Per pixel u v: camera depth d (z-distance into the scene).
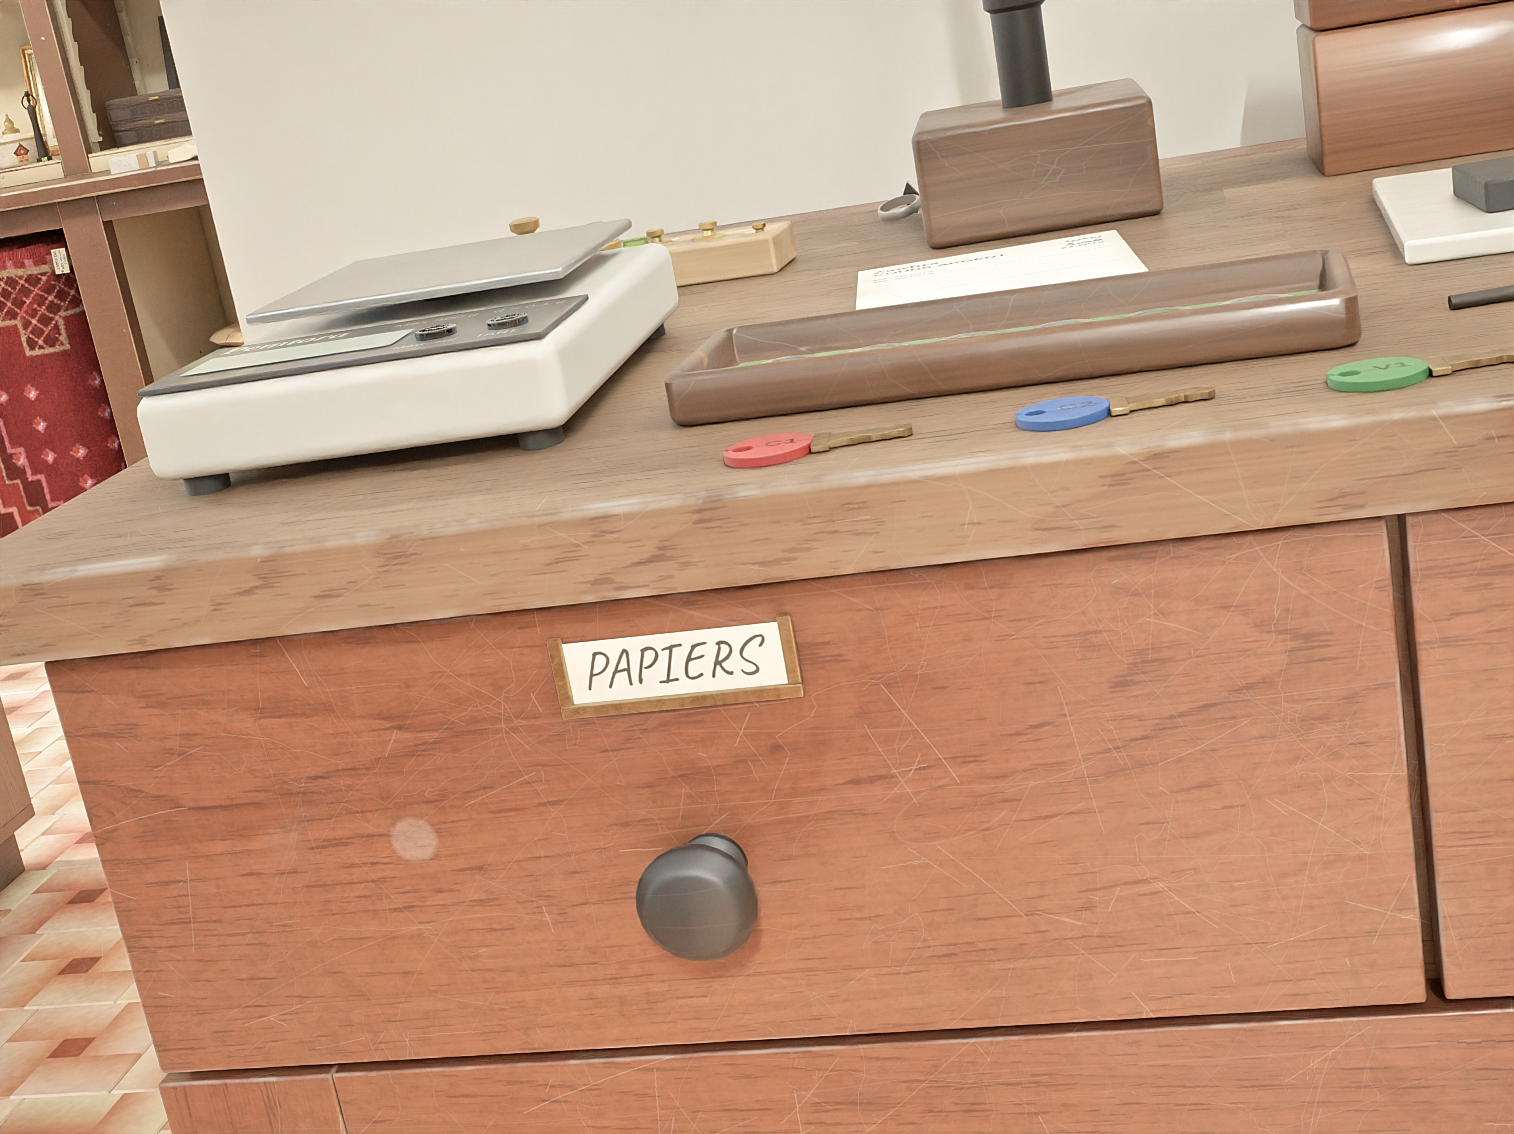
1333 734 0.528
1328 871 0.541
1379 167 0.854
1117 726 0.539
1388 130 0.848
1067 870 0.554
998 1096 0.581
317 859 0.597
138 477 0.672
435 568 0.543
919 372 0.577
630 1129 0.607
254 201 1.157
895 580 0.537
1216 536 0.518
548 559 0.536
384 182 1.141
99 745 0.598
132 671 0.588
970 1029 0.582
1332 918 0.545
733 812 0.567
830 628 0.545
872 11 1.068
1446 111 0.842
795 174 1.101
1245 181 0.887
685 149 1.107
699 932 0.544
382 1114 0.622
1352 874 0.540
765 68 1.086
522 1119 0.613
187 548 0.560
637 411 0.634
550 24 1.098
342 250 1.158
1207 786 0.539
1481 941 0.539
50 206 4.126
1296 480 0.493
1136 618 0.528
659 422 0.613
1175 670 0.531
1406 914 0.540
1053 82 1.064
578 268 0.728
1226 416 0.503
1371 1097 0.559
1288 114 1.049
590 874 0.582
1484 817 0.528
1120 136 0.827
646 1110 0.604
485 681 0.569
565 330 0.610
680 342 0.741
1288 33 1.037
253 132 1.145
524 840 0.582
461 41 1.109
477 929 0.595
